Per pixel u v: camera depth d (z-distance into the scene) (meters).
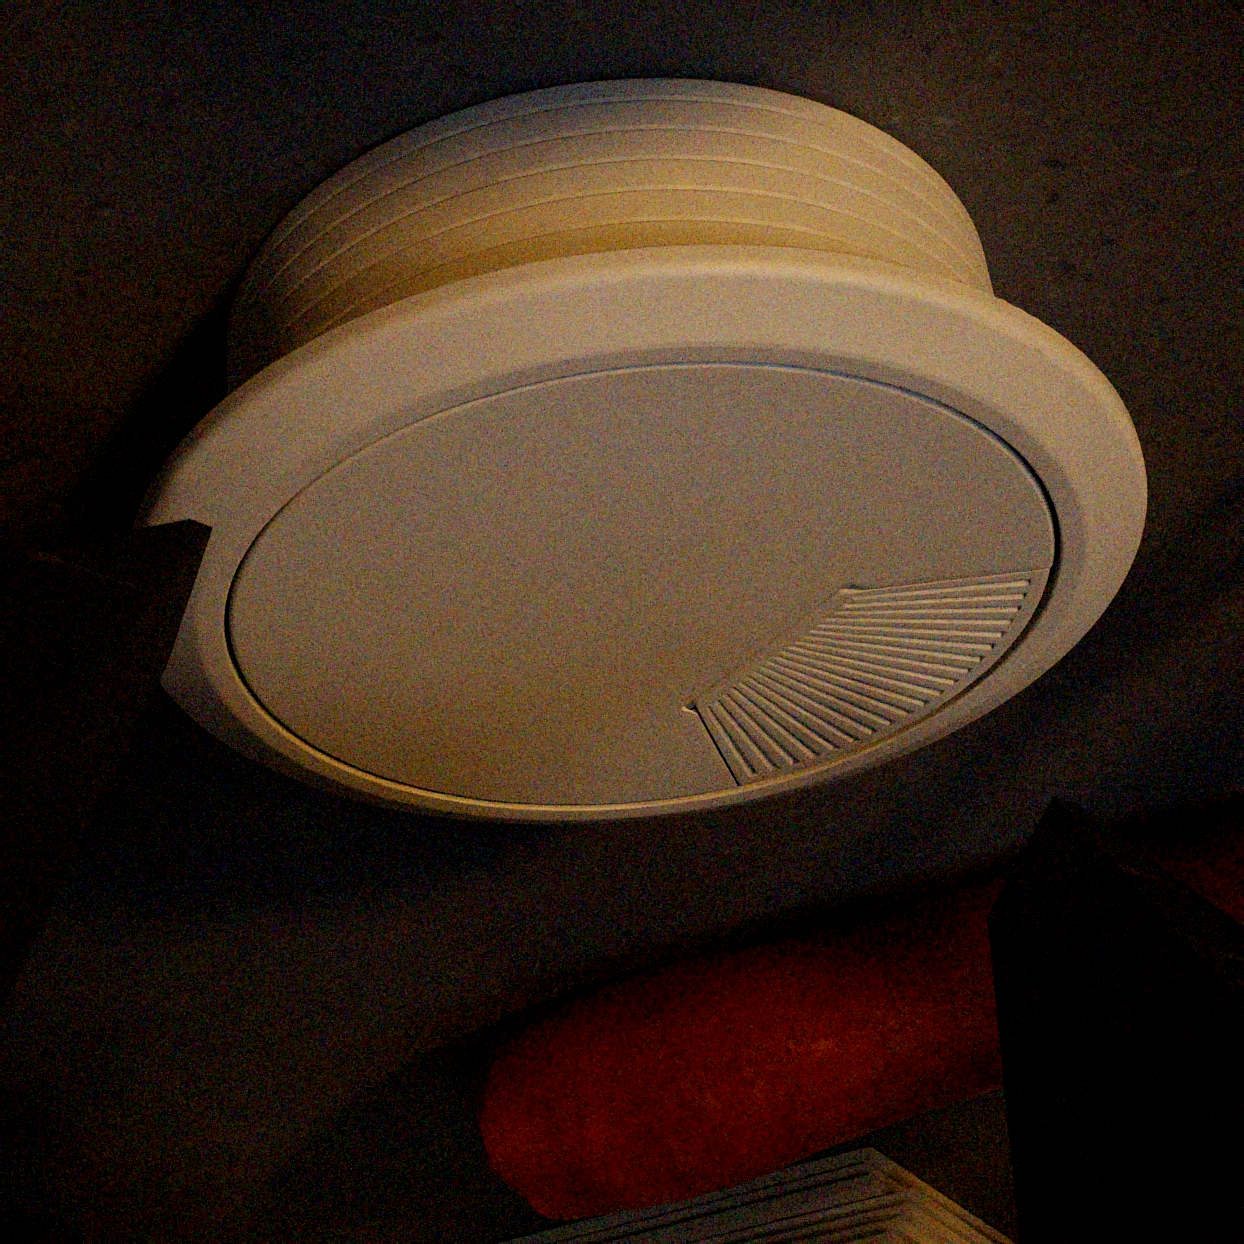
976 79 0.170
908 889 0.288
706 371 0.154
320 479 0.160
